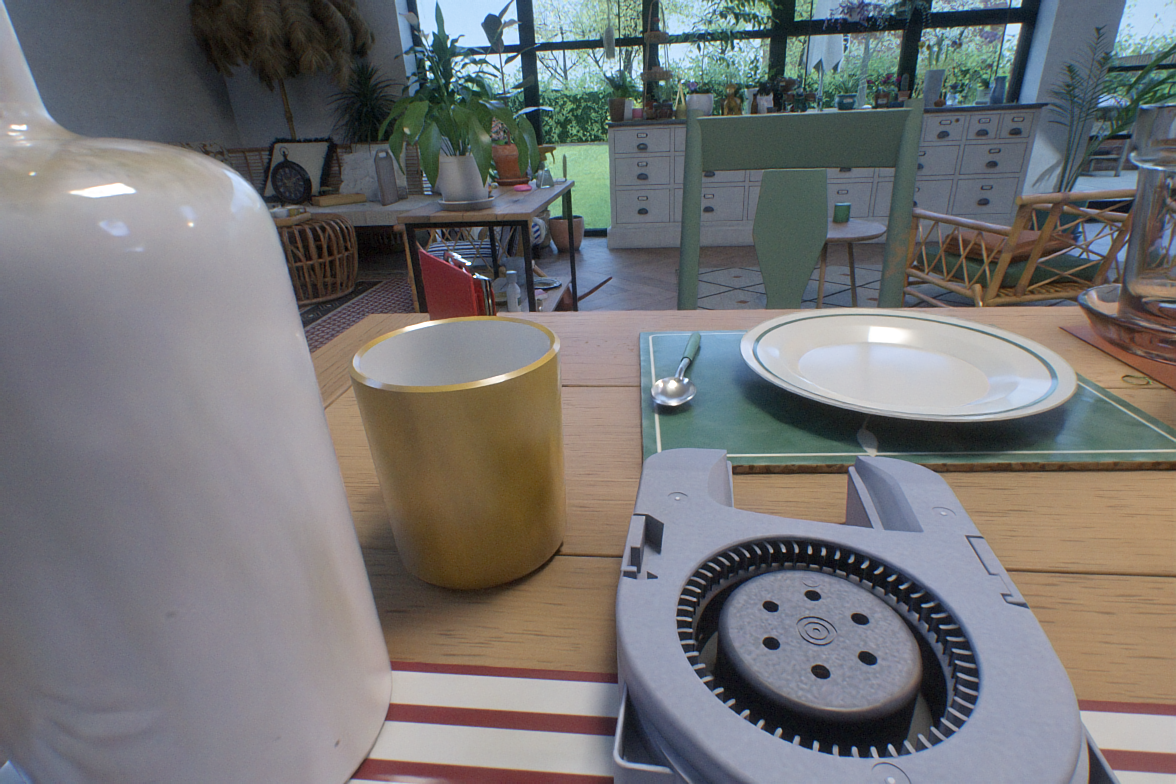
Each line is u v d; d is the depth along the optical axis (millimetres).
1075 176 4089
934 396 363
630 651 165
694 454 267
